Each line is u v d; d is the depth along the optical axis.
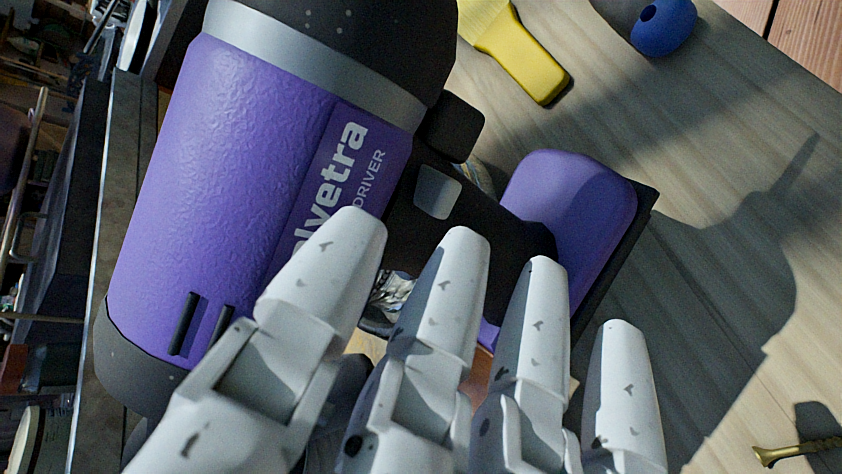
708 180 0.225
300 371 0.050
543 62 0.298
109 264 0.638
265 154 0.086
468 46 0.371
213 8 0.089
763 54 0.218
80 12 6.113
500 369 0.073
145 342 0.096
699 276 0.219
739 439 0.196
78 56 4.079
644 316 0.234
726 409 0.202
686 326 0.219
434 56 0.096
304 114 0.086
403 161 0.111
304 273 0.059
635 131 0.256
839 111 0.194
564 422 0.253
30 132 0.856
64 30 6.134
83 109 0.793
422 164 0.126
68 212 0.662
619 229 0.185
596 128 0.274
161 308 0.094
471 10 0.368
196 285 0.092
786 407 0.188
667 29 0.228
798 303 0.191
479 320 0.072
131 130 0.814
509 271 0.176
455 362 0.065
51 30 5.886
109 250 0.650
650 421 0.074
